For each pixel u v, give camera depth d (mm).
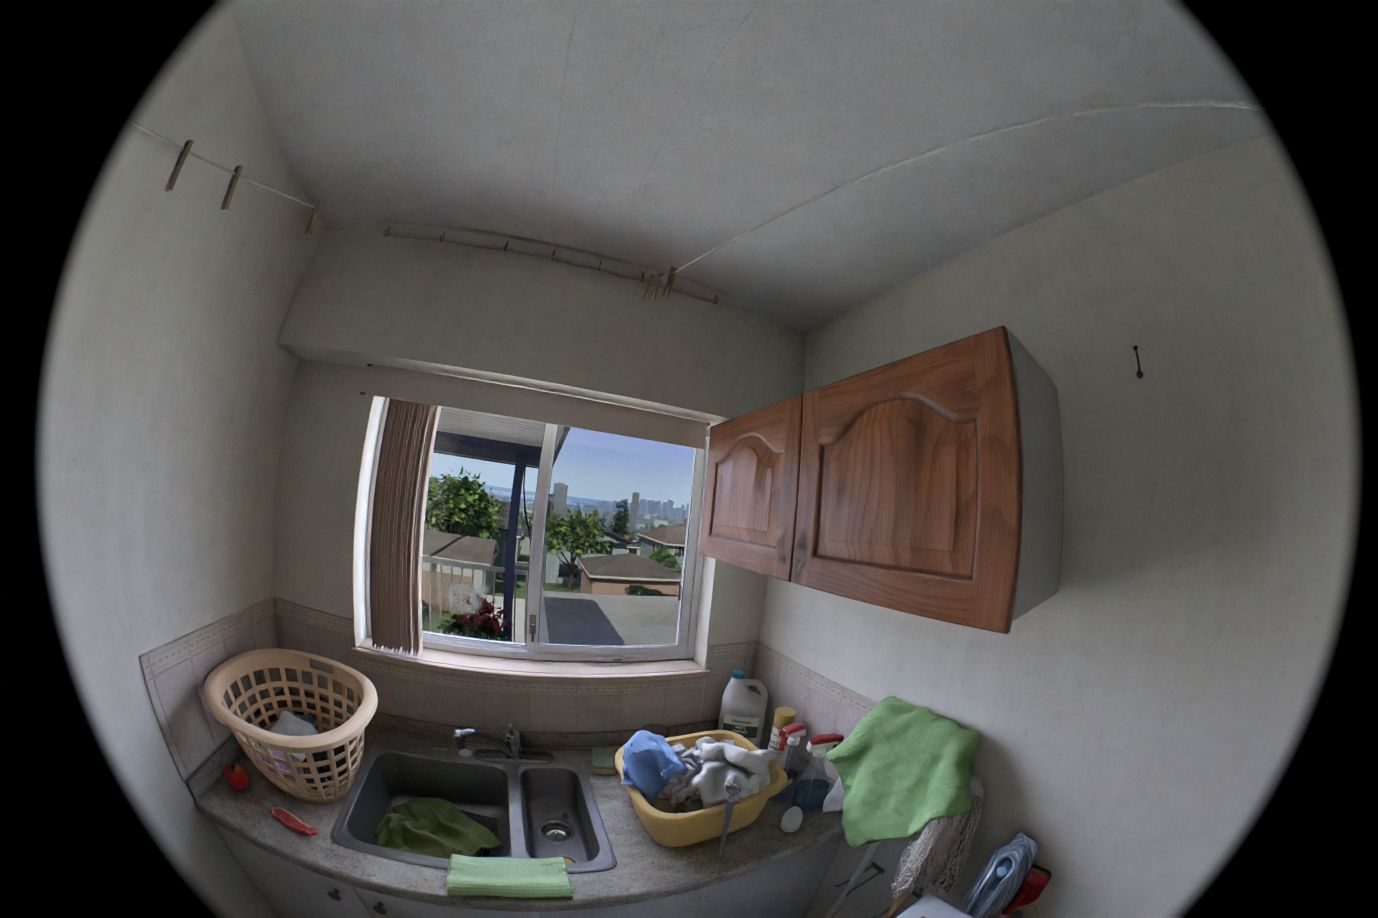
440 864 339
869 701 793
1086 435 447
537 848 584
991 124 347
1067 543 460
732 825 639
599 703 1031
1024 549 354
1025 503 360
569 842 640
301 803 258
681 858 548
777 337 1263
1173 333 259
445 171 573
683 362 1102
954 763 453
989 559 375
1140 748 183
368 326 719
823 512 695
